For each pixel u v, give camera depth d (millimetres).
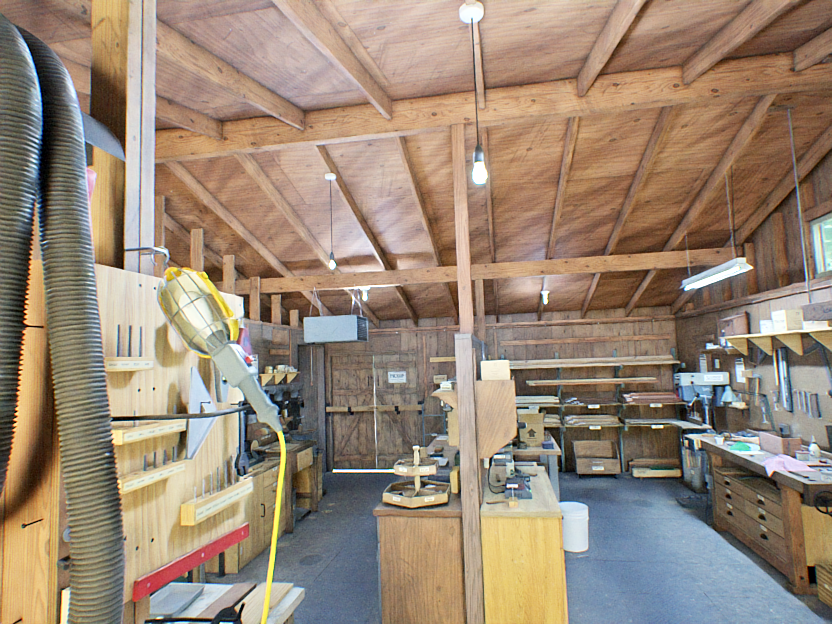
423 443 7904
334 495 6867
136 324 1023
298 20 1914
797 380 4506
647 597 3696
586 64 3042
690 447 5293
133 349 1012
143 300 1047
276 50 2536
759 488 4228
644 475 7131
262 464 5021
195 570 4086
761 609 3467
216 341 953
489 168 4411
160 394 1084
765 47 3077
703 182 4595
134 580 981
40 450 844
